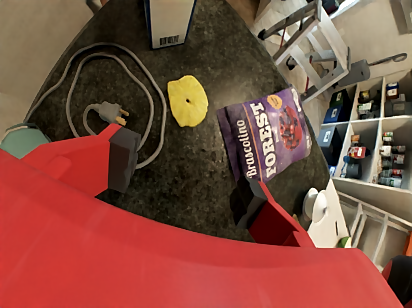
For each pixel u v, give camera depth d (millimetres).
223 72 264
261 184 77
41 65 363
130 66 219
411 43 525
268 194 71
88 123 207
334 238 534
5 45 194
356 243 813
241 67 273
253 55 279
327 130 1486
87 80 200
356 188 920
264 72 289
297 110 267
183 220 263
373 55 926
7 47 202
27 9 200
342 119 1541
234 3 1183
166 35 199
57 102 185
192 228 269
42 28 283
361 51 1023
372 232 790
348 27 987
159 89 231
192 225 269
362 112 1175
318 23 555
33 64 326
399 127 705
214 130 267
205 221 275
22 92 335
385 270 146
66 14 336
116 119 200
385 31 684
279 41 1353
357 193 937
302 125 272
